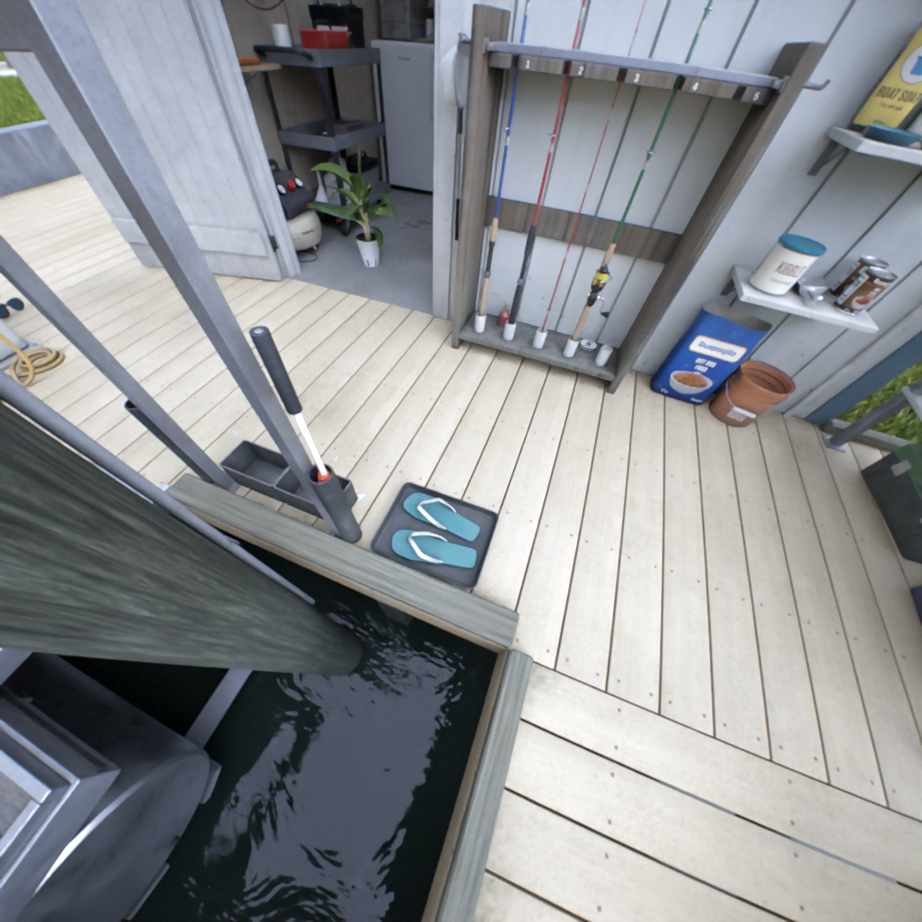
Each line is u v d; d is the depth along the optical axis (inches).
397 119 96.39
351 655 55.91
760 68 30.21
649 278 47.70
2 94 137.04
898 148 25.61
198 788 44.36
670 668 31.90
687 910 22.67
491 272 55.59
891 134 25.51
